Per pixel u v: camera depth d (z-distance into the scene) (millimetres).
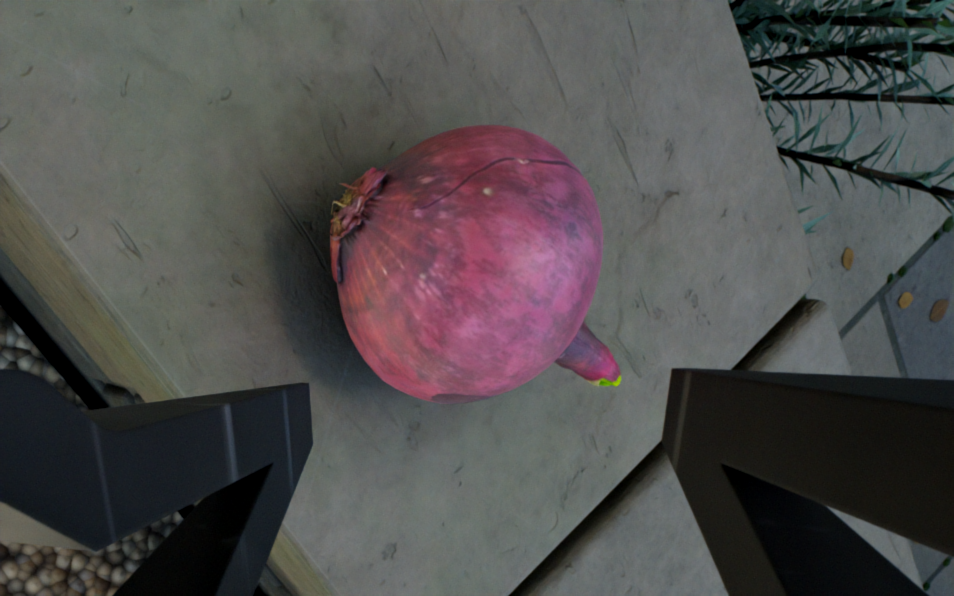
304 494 240
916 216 1138
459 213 168
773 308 295
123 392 562
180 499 73
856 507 56
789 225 288
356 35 214
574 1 236
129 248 205
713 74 260
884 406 53
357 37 214
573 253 169
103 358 479
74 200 197
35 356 643
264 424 94
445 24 223
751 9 380
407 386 201
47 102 190
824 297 1105
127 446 64
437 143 181
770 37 490
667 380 283
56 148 193
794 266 294
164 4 195
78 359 580
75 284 211
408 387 201
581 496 281
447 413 252
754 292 289
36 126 191
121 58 194
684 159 264
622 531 292
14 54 185
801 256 294
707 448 83
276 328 224
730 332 289
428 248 171
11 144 189
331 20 211
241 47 204
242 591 90
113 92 195
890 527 53
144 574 88
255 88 207
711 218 274
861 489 56
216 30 201
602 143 251
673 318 278
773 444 68
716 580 317
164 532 719
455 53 226
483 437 259
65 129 193
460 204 168
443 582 267
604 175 254
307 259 223
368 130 221
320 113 215
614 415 278
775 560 69
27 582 683
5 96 187
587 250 171
